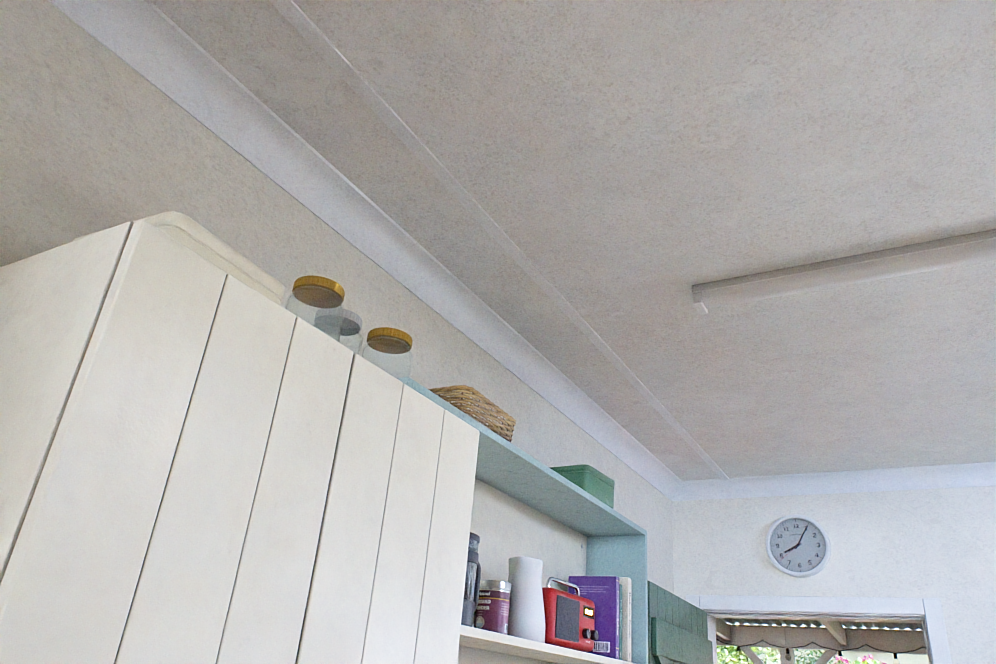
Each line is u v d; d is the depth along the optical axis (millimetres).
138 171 1226
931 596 2870
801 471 3202
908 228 1595
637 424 2835
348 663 886
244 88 1370
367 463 974
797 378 2338
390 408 1036
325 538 885
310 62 1302
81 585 624
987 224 1561
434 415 1130
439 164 1519
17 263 834
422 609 1028
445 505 1118
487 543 1989
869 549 3044
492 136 1437
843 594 3020
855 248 1678
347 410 956
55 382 676
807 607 3052
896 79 1233
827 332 2048
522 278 1916
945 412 2490
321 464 899
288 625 814
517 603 1805
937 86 1239
